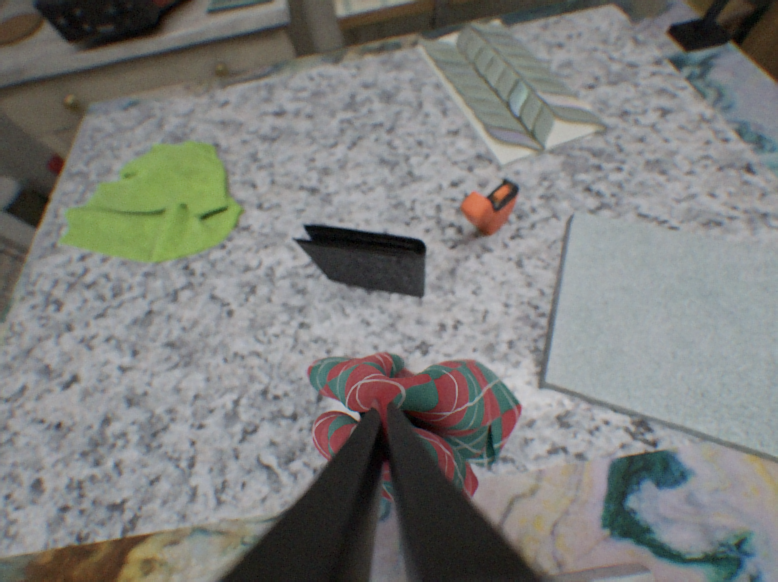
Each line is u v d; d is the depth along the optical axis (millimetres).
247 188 442
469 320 327
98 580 268
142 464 303
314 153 457
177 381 334
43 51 771
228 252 399
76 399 339
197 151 441
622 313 292
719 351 270
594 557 239
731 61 442
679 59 455
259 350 339
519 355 307
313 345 334
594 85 451
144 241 419
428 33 552
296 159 455
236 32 753
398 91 494
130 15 687
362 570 62
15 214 1296
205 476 292
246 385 324
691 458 258
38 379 354
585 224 336
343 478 62
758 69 430
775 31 776
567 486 259
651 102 425
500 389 279
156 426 317
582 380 272
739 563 229
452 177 409
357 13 707
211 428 310
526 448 273
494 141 417
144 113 545
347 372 157
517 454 272
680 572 231
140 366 346
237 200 435
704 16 444
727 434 245
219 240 405
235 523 275
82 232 438
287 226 406
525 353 307
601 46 485
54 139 935
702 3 1051
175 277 392
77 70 789
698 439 262
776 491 243
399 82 503
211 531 274
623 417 275
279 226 407
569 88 433
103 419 326
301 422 303
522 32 522
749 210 343
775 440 240
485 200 284
